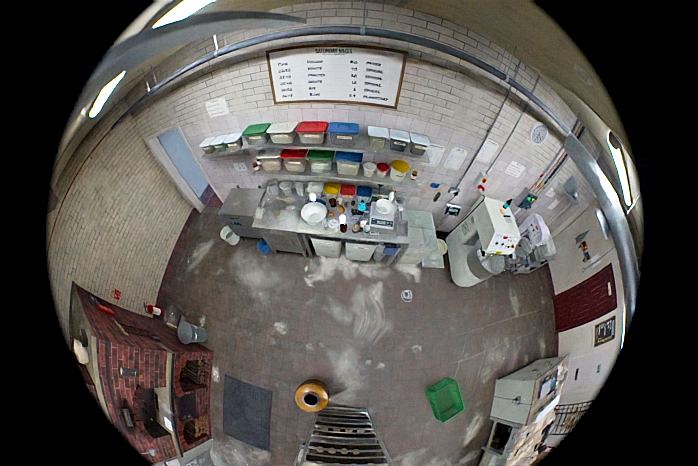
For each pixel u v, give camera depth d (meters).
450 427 1.385
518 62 0.541
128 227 1.456
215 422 1.269
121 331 0.656
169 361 1.016
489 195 2.040
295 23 0.418
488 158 1.563
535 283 2.557
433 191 2.197
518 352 1.876
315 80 1.182
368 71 1.083
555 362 1.002
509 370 1.733
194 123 1.445
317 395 1.468
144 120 1.139
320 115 1.500
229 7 0.274
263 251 2.726
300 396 1.462
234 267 2.656
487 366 1.868
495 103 1.014
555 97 0.548
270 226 2.050
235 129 1.608
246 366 1.906
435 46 0.556
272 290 2.518
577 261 1.658
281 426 1.474
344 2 0.556
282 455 1.159
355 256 2.564
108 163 0.830
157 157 1.778
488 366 1.865
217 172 2.197
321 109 1.443
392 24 0.693
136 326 1.054
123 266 1.337
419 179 2.057
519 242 2.249
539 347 1.802
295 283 2.594
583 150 0.379
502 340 2.062
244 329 2.183
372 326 2.319
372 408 1.704
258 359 1.986
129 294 1.395
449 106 1.215
